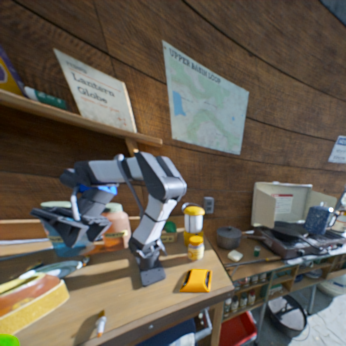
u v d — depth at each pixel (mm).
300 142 1110
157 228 475
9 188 622
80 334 367
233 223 1132
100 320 375
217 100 768
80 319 394
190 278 500
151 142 585
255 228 1018
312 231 1022
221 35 704
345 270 1342
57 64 567
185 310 433
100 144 652
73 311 412
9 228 645
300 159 1178
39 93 495
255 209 1004
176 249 690
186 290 470
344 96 1123
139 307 419
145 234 473
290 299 1359
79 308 418
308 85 971
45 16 543
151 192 382
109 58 598
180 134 747
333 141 1282
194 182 868
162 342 719
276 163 1088
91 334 366
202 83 720
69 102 595
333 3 871
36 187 640
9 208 641
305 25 845
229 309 826
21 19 534
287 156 1108
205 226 1024
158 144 609
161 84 665
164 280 508
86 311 410
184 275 537
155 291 466
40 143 604
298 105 986
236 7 703
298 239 860
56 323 389
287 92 921
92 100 506
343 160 1412
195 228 677
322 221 988
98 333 355
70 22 557
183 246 721
